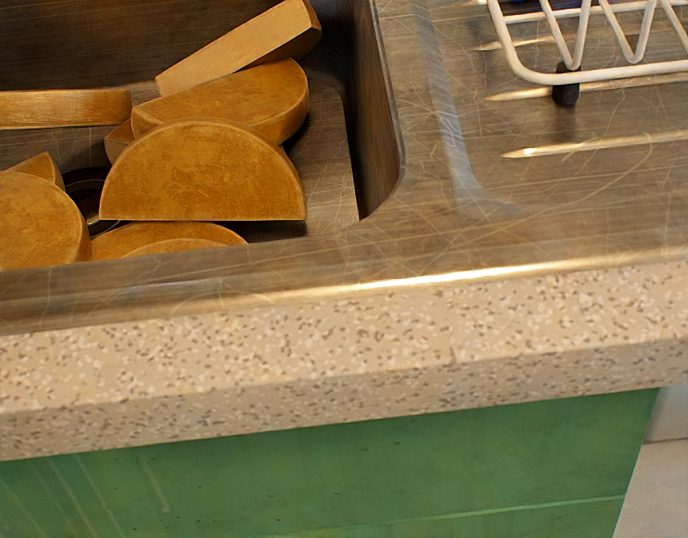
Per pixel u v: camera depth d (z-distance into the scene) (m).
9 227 0.614
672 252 0.410
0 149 0.757
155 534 0.523
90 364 0.396
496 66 0.516
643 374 0.404
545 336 0.389
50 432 0.397
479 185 0.455
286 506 0.511
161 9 0.750
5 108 0.663
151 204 0.642
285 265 0.422
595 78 0.466
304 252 0.426
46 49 0.767
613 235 0.420
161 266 0.427
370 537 0.549
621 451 0.498
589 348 0.386
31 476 0.465
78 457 0.455
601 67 0.509
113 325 0.409
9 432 0.395
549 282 0.408
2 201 0.631
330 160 0.721
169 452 0.459
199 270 0.423
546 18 0.503
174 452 0.460
